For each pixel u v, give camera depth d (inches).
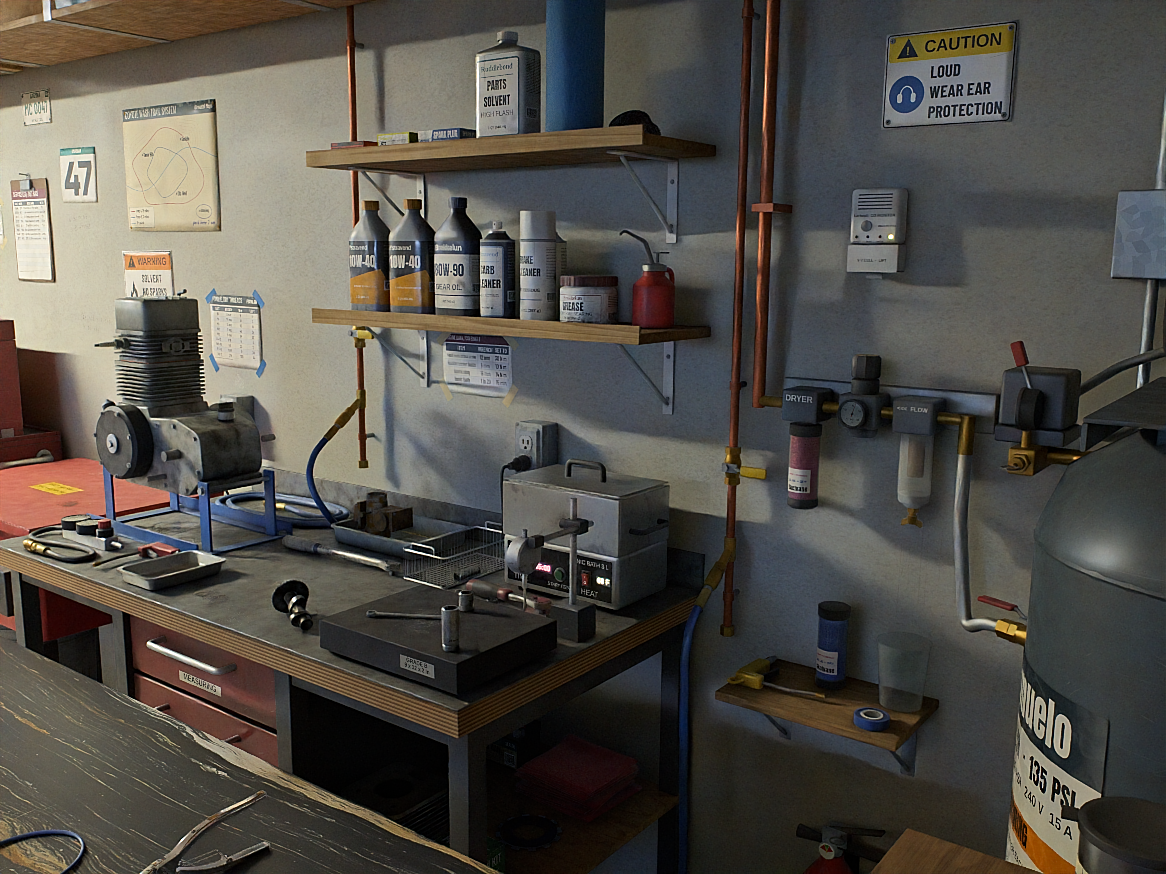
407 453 96.14
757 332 70.19
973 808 68.53
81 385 129.48
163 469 89.92
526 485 75.60
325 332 100.71
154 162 113.69
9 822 55.52
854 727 64.71
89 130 120.67
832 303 69.65
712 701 79.68
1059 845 47.09
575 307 72.57
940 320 65.55
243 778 60.39
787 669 73.74
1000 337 63.53
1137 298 58.84
